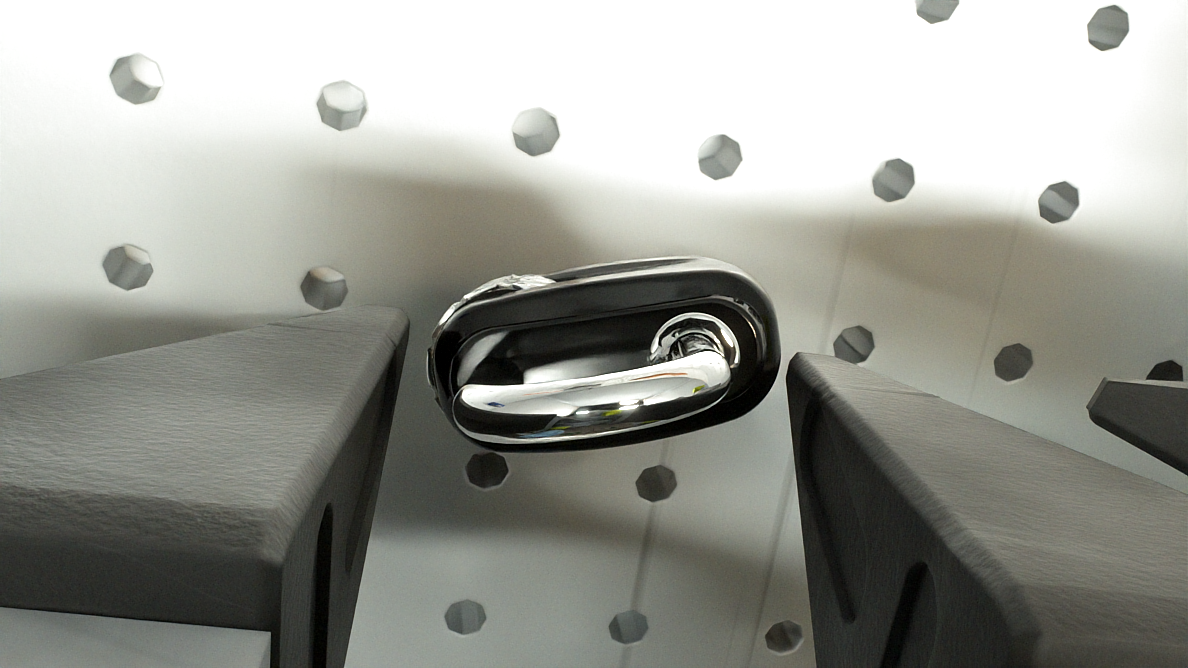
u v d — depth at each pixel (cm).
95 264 17.3
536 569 19.9
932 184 18.6
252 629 6.1
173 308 17.7
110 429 7.3
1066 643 6.3
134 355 9.0
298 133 17.1
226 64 16.7
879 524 8.7
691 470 19.7
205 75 16.7
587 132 17.6
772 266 18.7
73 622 6.0
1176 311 19.9
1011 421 20.2
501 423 8.7
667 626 20.6
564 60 17.3
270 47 16.7
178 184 17.1
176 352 9.2
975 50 18.0
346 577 8.9
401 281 18.0
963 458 9.0
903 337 19.4
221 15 16.4
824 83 17.9
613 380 8.6
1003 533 7.4
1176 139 18.9
